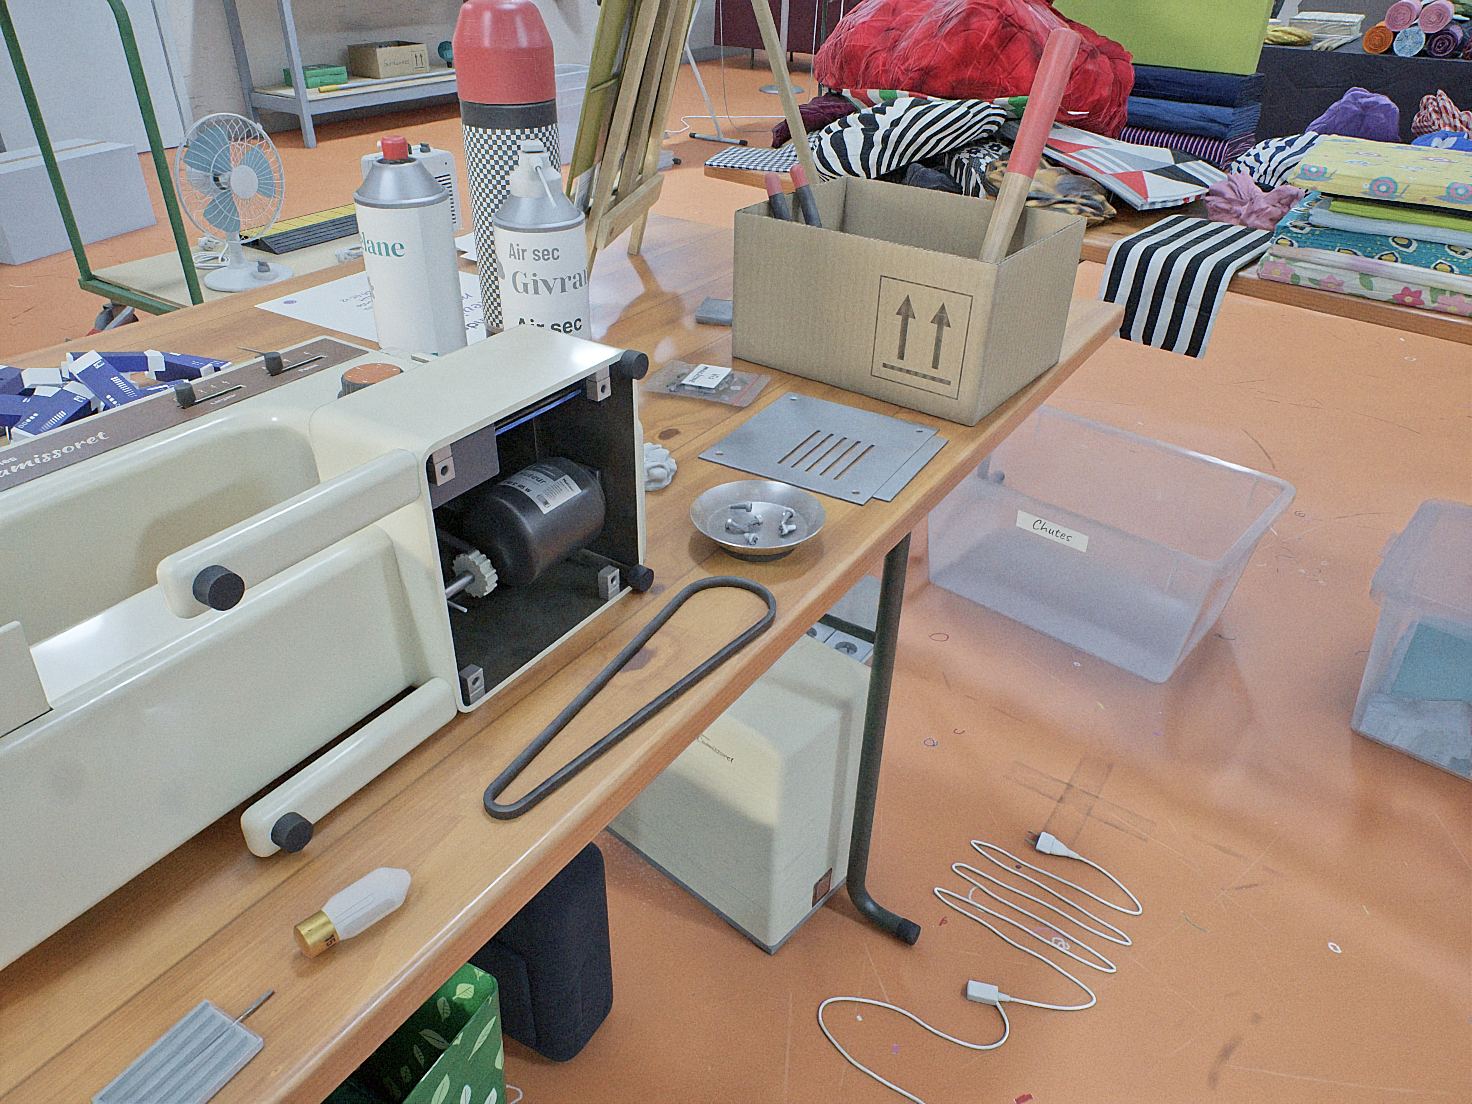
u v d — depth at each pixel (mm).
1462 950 1325
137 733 408
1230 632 1904
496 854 461
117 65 5015
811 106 1706
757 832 1212
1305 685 1776
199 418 588
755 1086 1156
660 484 748
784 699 1199
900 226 1014
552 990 1084
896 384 874
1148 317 1294
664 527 705
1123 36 1764
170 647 414
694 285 1154
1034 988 1267
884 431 836
